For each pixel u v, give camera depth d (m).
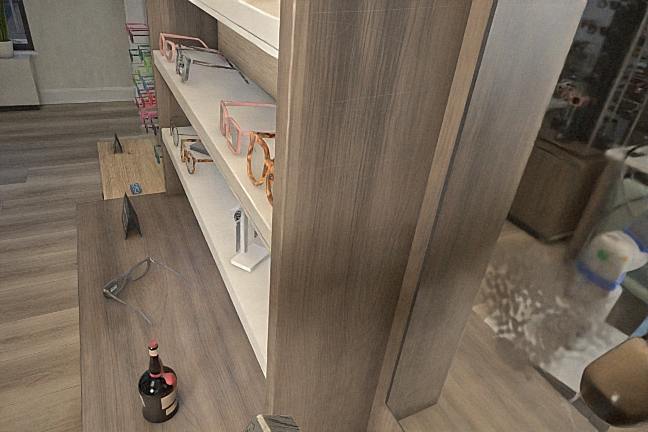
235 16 0.476
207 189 0.992
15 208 2.630
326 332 0.560
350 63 0.377
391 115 0.427
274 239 0.465
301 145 0.398
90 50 4.106
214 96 0.873
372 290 0.558
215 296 1.025
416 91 0.425
